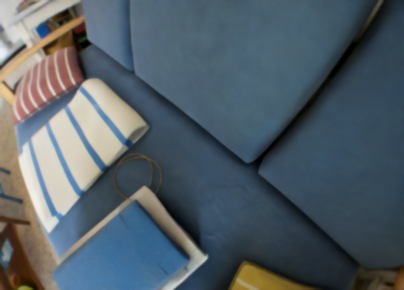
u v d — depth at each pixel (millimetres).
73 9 1113
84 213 375
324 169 274
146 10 320
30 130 472
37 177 370
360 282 609
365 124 179
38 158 399
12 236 447
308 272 350
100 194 406
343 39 150
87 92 510
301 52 195
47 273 524
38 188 355
